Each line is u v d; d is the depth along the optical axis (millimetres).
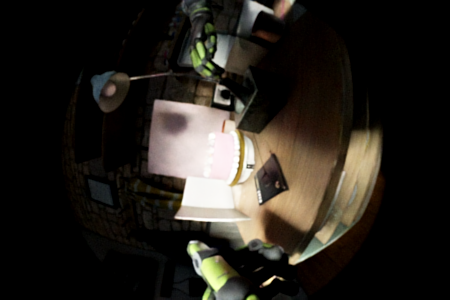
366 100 170
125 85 256
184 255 636
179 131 569
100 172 620
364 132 187
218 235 879
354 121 218
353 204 308
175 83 647
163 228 818
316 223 119
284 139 208
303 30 134
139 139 665
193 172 626
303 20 125
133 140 656
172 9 485
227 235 900
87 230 619
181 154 594
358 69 149
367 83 159
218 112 593
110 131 422
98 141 539
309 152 146
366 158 284
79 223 598
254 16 231
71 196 543
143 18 315
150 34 455
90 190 577
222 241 905
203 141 606
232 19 605
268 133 269
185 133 578
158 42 545
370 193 331
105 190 616
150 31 438
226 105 574
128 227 714
